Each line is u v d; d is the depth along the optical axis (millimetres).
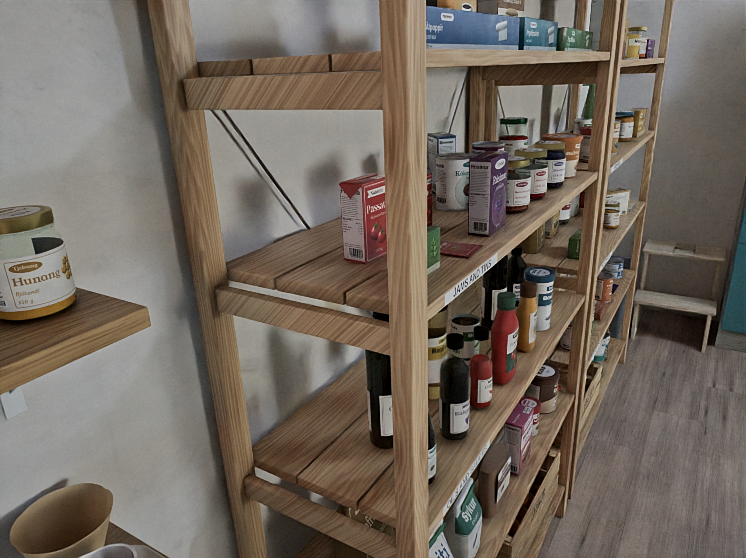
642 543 1822
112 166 727
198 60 816
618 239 2059
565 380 1886
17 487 687
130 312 541
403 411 710
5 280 501
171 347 856
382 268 842
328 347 1226
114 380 780
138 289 790
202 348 911
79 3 659
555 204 1178
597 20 1973
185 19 733
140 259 785
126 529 838
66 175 678
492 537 1238
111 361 771
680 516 1923
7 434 666
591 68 1448
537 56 914
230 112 883
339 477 941
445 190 1146
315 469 962
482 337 1056
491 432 1040
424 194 634
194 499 949
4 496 675
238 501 987
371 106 606
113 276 753
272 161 982
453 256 882
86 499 723
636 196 3344
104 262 739
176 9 719
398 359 687
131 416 813
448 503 885
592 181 1464
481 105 1630
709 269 3264
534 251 1935
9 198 628
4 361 455
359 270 837
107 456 789
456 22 714
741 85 2906
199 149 785
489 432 1040
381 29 559
